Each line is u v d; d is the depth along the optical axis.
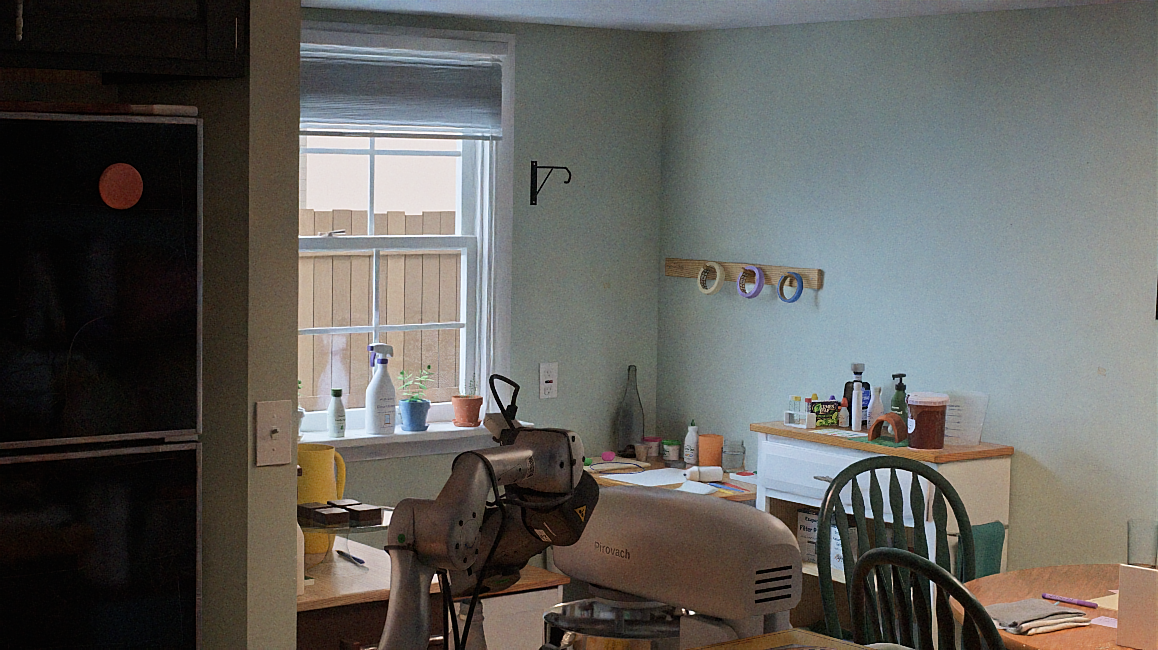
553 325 6.258
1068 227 5.143
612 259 6.383
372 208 5.920
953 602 4.253
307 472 4.102
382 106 5.745
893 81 5.627
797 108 5.949
